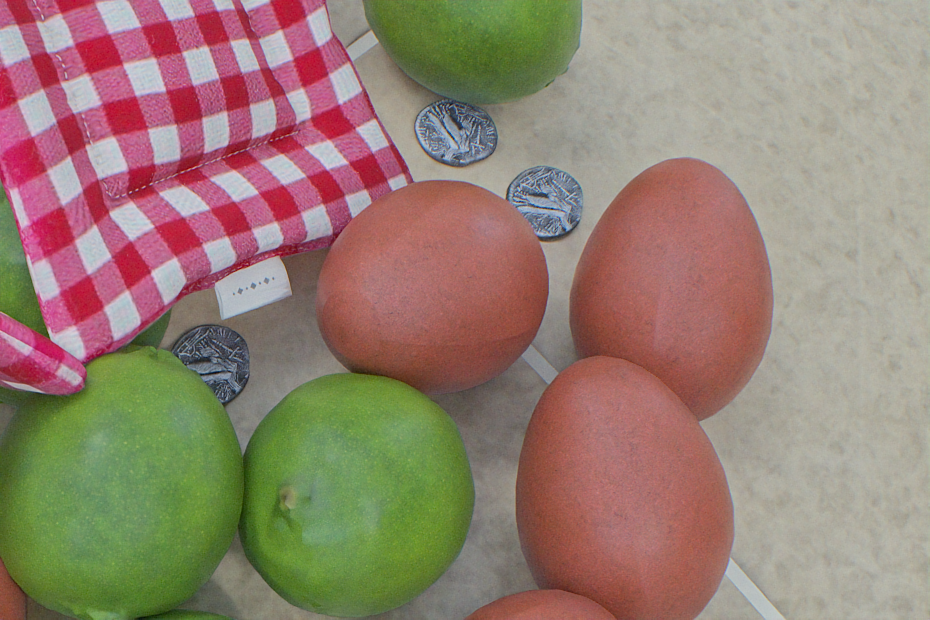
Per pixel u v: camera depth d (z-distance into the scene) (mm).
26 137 328
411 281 348
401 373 361
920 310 412
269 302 382
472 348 359
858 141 425
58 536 327
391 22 390
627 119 427
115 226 347
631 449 339
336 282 357
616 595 349
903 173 423
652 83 430
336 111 394
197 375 354
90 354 339
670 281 355
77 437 326
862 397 406
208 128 362
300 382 409
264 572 356
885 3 438
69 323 335
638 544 341
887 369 408
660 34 434
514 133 426
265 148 382
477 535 398
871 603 392
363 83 402
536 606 339
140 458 324
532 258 364
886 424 404
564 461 347
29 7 336
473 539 398
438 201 359
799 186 421
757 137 425
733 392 370
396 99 429
